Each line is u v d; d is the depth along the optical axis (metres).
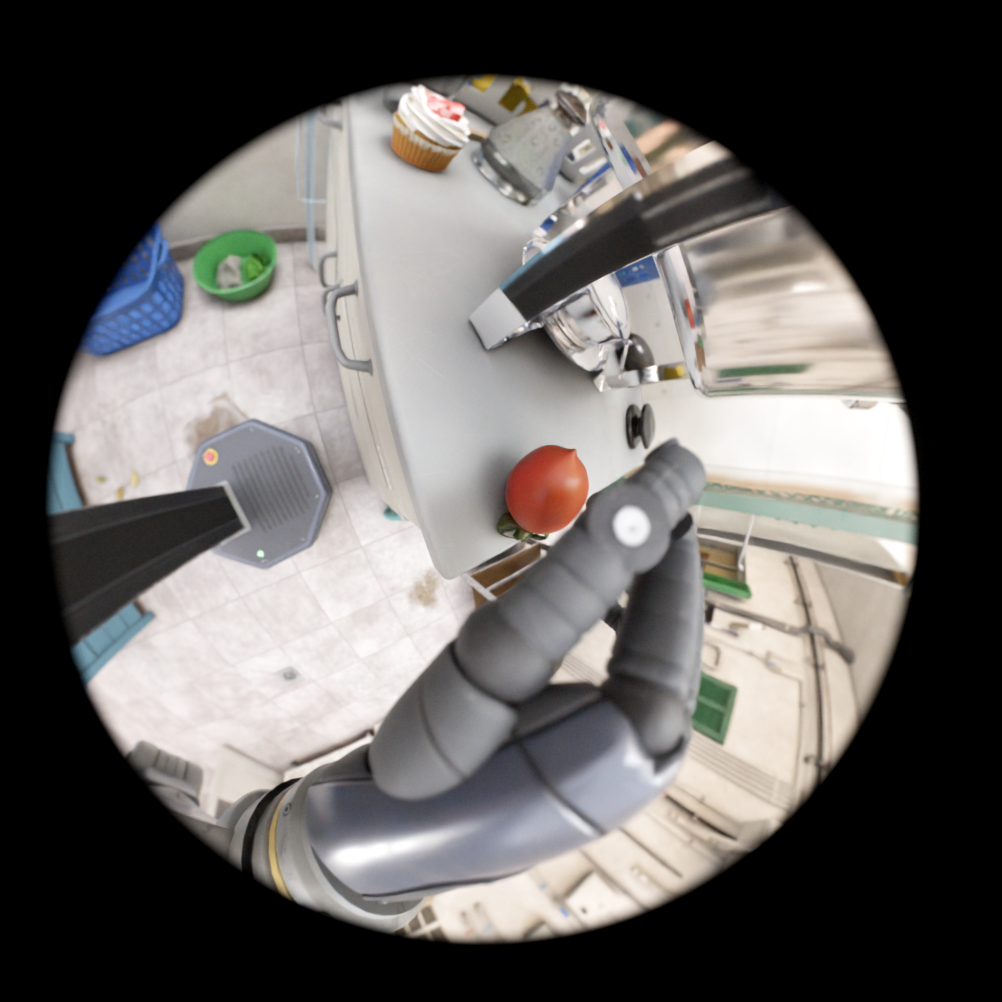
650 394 0.373
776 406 0.179
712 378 0.071
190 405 0.401
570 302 0.118
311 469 0.583
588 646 1.869
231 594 0.591
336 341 0.149
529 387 0.168
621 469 0.306
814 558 0.197
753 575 1.691
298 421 0.691
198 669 0.453
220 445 0.394
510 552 1.478
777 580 1.418
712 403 0.271
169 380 0.317
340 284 0.220
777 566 1.569
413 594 1.136
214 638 0.527
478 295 0.124
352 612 0.946
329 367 0.710
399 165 0.054
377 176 0.052
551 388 0.183
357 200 0.058
